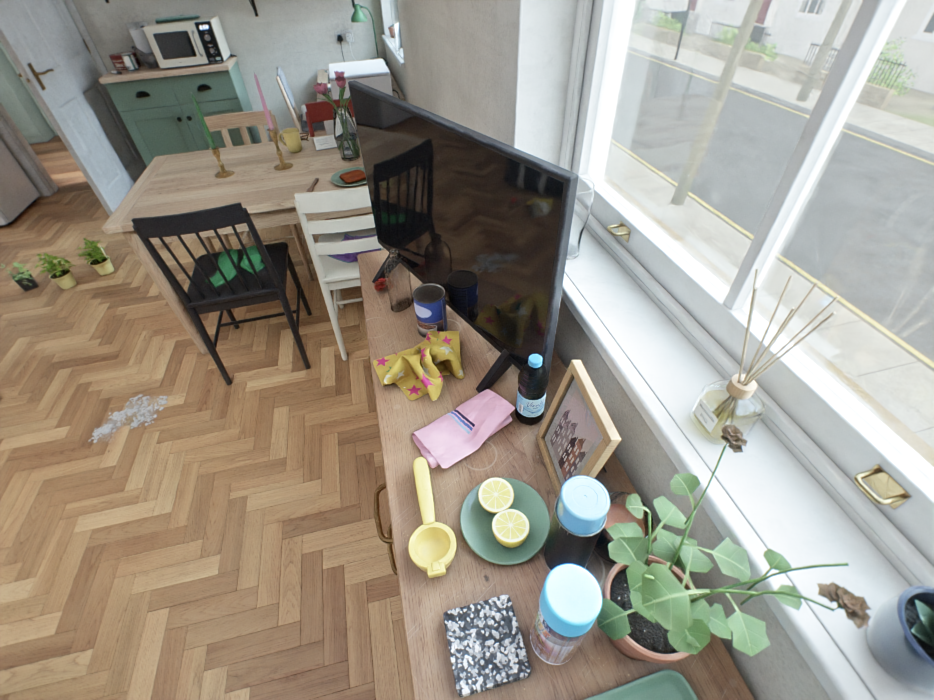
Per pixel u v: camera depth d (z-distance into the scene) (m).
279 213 1.863
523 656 0.577
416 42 2.185
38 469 1.777
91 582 1.448
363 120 1.034
